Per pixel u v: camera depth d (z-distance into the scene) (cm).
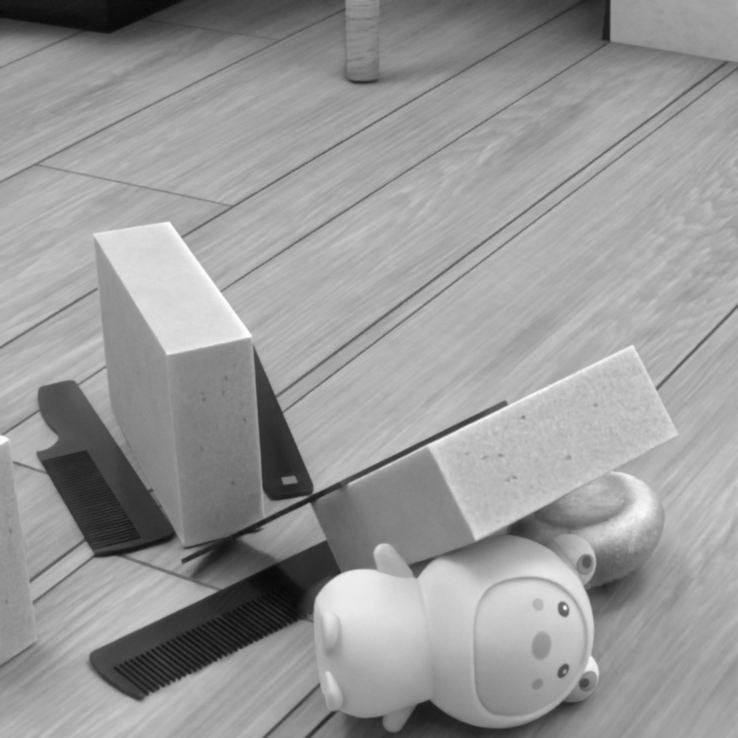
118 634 85.6
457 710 76.5
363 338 111.1
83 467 98.3
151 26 166.9
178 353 87.1
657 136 138.7
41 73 156.6
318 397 104.9
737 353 107.9
